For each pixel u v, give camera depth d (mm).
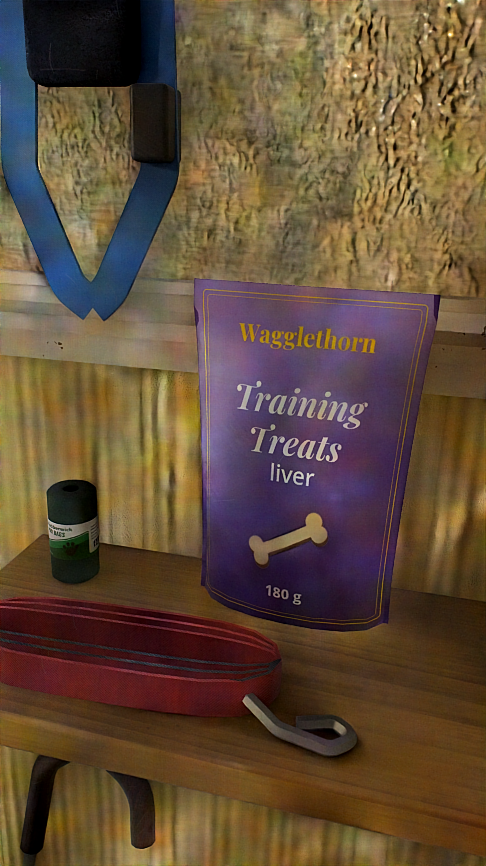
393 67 343
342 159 362
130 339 409
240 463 371
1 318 426
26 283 405
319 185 369
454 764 294
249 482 371
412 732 311
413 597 420
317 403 352
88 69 327
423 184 356
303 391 354
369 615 383
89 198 402
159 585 423
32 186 359
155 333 404
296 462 361
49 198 359
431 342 337
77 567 417
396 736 308
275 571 378
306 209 374
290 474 363
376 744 303
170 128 328
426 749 302
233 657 341
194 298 369
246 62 358
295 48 351
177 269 402
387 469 355
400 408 347
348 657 362
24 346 434
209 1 353
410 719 319
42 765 519
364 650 368
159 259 403
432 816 272
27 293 407
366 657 362
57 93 387
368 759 295
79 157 396
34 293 405
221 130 372
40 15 324
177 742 301
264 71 358
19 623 361
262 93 361
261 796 290
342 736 296
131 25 319
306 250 381
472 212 354
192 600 408
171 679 311
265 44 353
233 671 316
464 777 287
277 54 354
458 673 352
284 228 380
